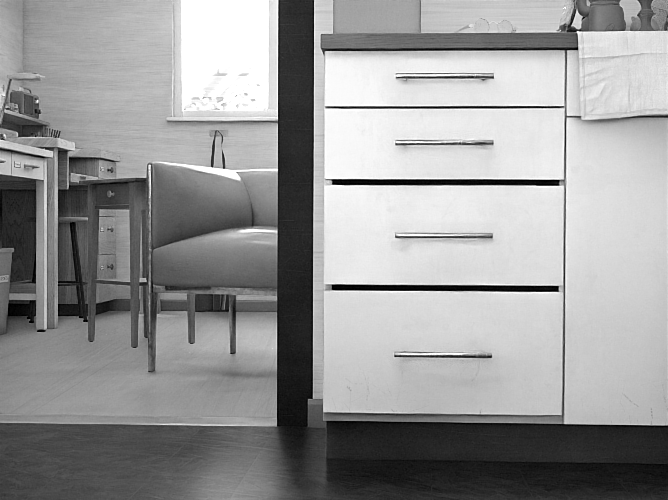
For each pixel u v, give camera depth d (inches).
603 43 96.70
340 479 93.82
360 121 98.84
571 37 97.17
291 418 118.80
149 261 162.87
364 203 98.93
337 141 98.98
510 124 98.13
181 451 105.31
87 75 283.50
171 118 281.31
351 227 99.02
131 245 195.07
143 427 117.89
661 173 97.49
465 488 90.74
